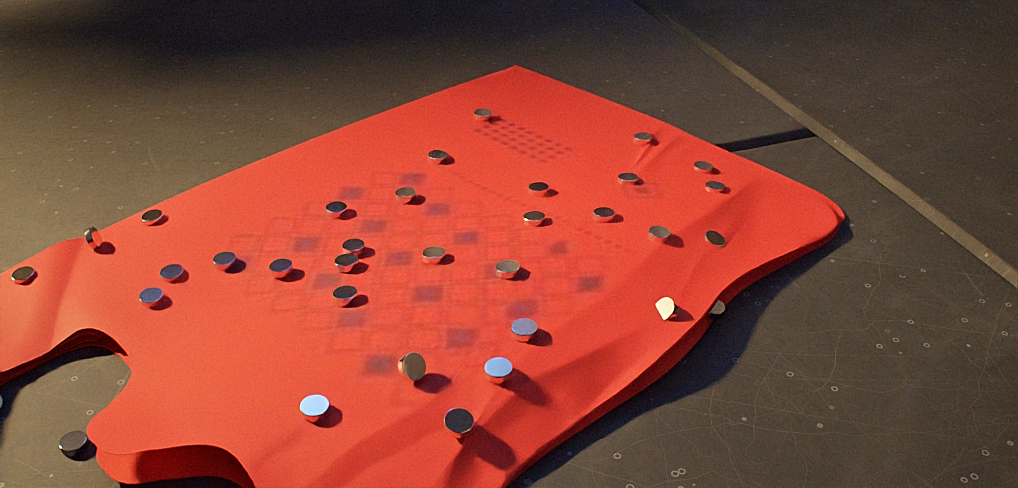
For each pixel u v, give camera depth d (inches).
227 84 26.65
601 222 19.27
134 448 13.71
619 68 27.47
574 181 21.14
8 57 28.85
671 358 16.51
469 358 15.56
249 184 20.69
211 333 16.47
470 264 17.95
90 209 20.94
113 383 16.06
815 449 14.78
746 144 23.74
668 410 15.58
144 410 14.61
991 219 20.58
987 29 30.96
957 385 15.98
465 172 21.55
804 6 32.36
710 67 27.59
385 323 16.38
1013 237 19.95
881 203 21.15
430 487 13.68
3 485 14.00
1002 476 14.16
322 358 15.59
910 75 27.39
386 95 25.91
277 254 18.57
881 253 19.45
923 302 18.01
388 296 17.12
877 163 22.74
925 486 14.05
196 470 14.33
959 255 19.37
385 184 20.94
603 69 27.40
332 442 14.03
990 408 15.47
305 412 14.27
